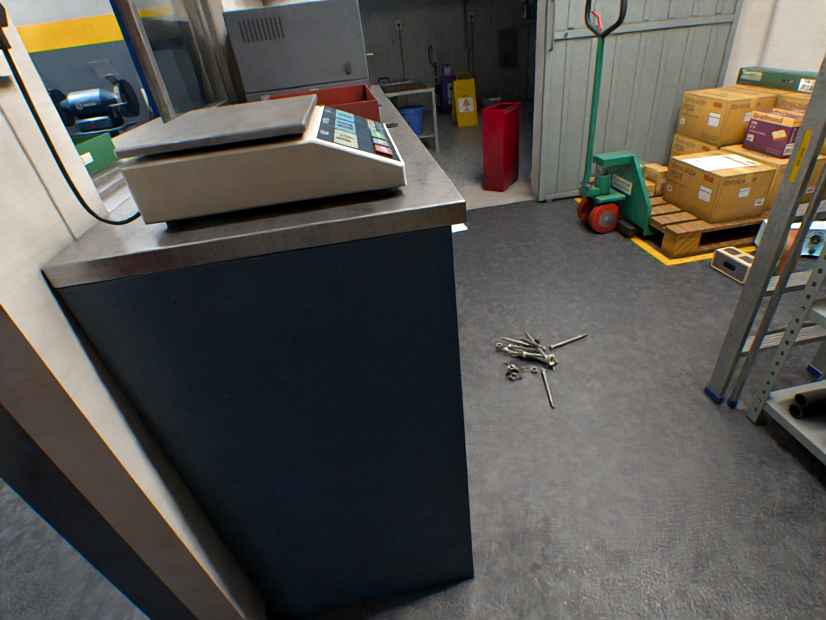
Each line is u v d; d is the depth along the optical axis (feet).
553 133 9.193
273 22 4.455
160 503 2.077
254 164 1.657
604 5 8.038
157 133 1.767
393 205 1.738
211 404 2.043
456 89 17.548
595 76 7.045
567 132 9.229
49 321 1.583
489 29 20.390
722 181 6.794
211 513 2.471
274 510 2.547
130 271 1.635
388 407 2.242
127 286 1.665
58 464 1.793
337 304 1.862
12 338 1.458
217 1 4.739
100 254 1.614
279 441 2.247
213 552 2.506
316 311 1.864
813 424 3.886
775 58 8.949
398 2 19.238
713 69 8.998
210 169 1.641
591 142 7.607
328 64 4.742
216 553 2.539
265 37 4.511
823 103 3.013
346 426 2.267
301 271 1.752
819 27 7.973
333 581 3.094
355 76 4.848
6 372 1.523
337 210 1.754
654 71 8.832
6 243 1.448
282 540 2.723
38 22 7.004
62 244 1.717
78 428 1.709
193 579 2.404
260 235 1.644
